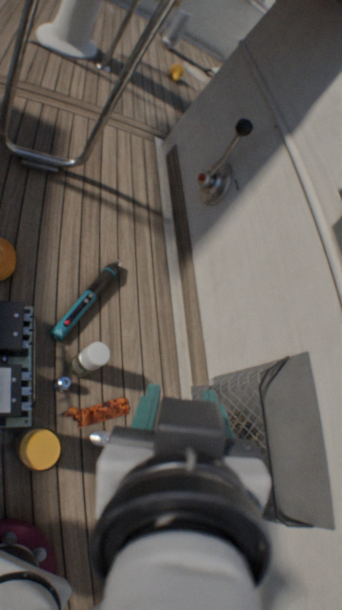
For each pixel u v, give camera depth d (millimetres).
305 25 525
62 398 604
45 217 722
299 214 539
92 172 850
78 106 918
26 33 432
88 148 722
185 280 842
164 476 103
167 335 797
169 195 981
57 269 696
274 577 468
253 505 100
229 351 669
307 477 457
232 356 659
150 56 1309
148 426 190
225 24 1632
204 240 791
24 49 462
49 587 322
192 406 152
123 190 890
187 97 1322
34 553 431
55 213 741
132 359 721
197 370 753
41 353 613
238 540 94
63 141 833
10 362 571
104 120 648
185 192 897
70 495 542
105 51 1127
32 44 913
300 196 539
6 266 588
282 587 448
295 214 547
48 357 618
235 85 729
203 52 1703
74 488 551
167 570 74
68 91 919
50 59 932
